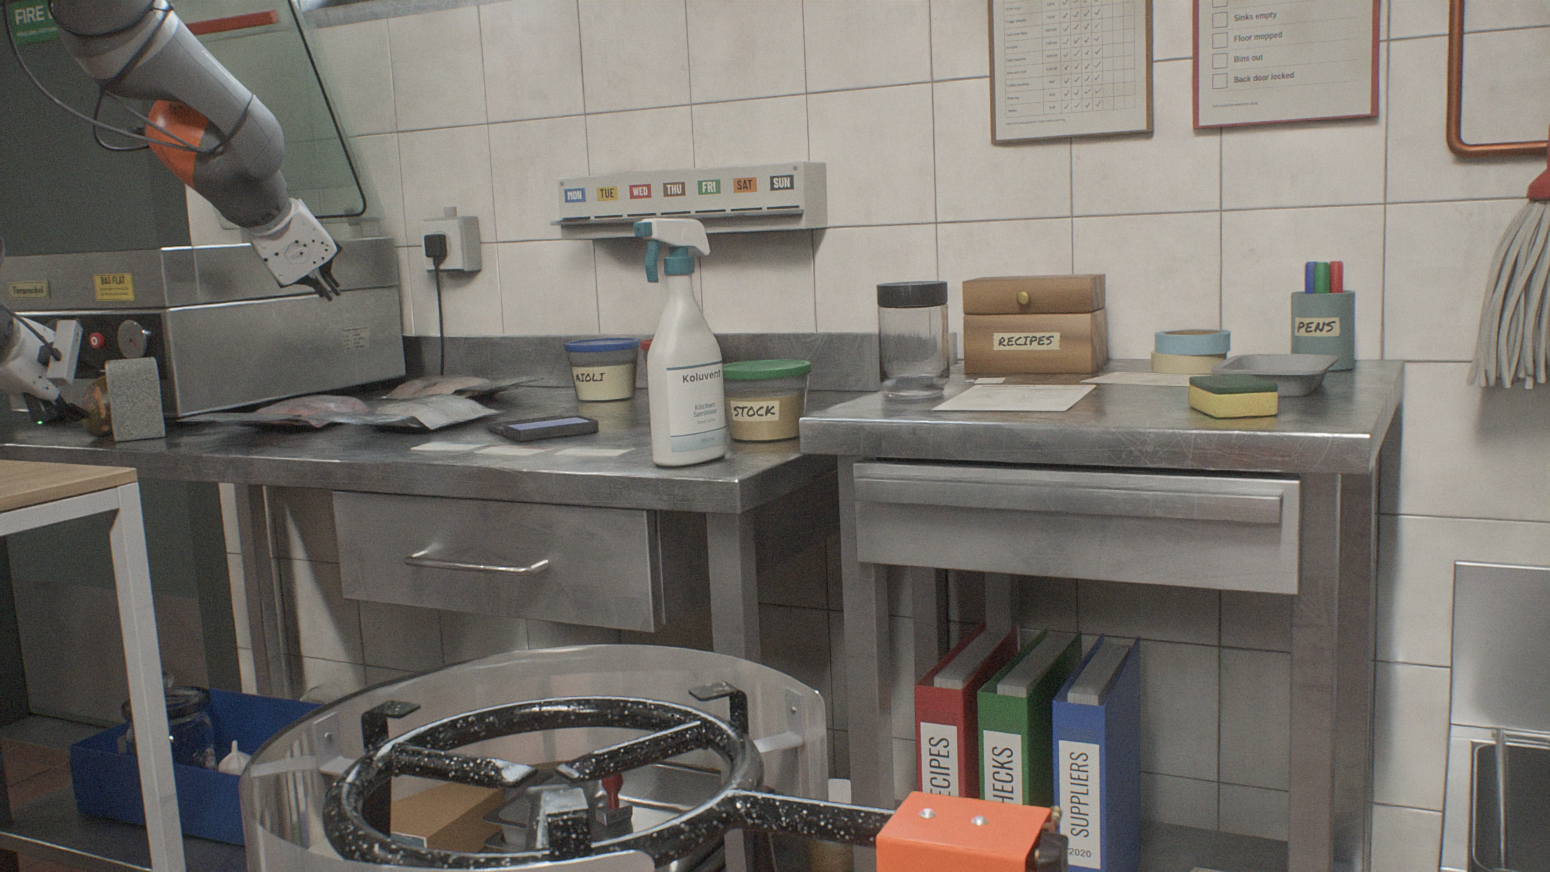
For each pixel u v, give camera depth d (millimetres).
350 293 2371
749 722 1112
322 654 2783
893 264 2091
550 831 813
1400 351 1791
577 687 1171
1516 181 1700
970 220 2026
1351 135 1776
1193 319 1903
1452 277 1750
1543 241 1558
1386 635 1856
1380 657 1864
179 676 3171
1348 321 1701
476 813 2078
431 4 2399
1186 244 1892
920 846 815
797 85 2114
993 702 1652
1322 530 1325
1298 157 1809
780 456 1586
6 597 3390
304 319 2279
